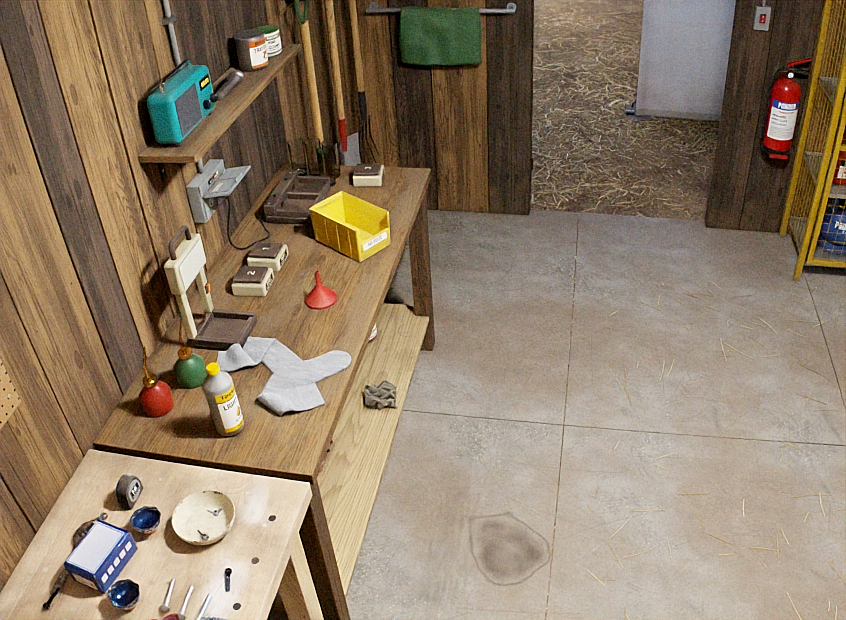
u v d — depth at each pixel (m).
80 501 1.808
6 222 1.584
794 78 3.639
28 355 1.690
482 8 3.688
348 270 2.532
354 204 2.680
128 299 2.110
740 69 3.674
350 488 2.683
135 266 2.134
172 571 1.645
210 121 2.239
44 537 1.721
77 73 1.776
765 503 2.749
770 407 3.136
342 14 3.769
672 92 5.291
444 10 3.713
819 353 3.378
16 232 1.621
